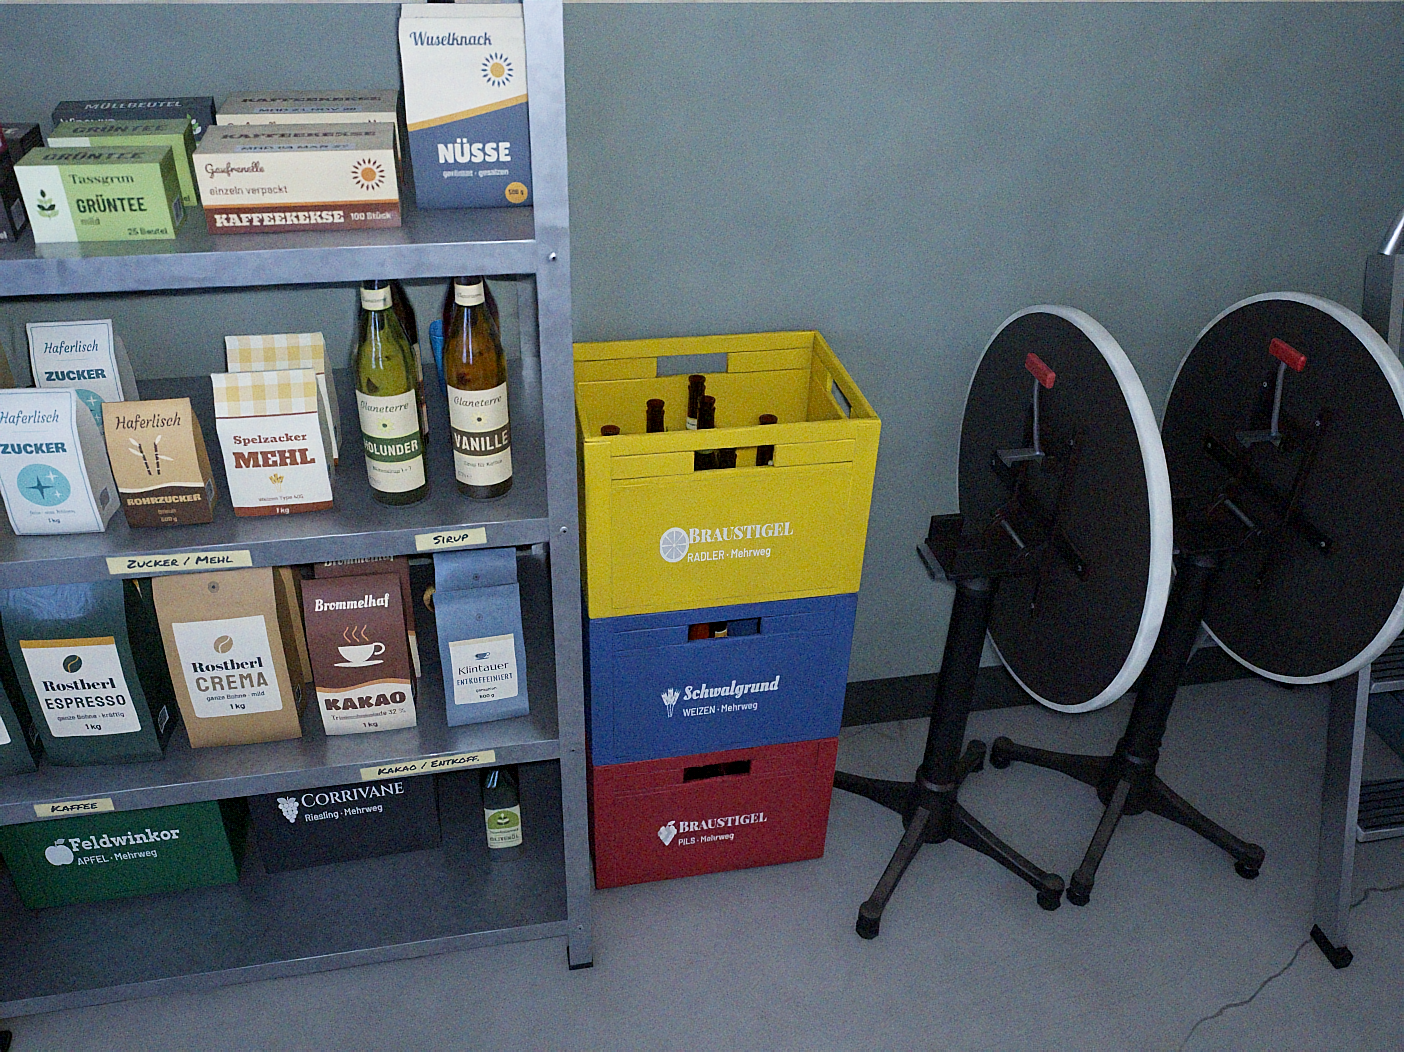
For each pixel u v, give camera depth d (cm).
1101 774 210.3
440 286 165.3
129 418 126.0
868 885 198.9
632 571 160.0
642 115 157.8
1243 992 183.5
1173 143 175.8
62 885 172.8
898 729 231.6
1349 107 178.4
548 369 125.4
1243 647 185.5
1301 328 166.6
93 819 167.0
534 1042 172.6
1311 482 167.2
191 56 142.9
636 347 173.4
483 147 121.4
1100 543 153.6
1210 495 190.6
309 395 129.5
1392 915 196.9
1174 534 177.6
